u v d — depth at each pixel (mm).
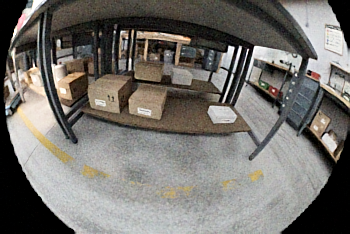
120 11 496
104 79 683
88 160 395
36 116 349
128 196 306
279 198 201
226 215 236
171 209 289
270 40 441
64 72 607
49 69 238
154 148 653
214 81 2494
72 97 581
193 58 3508
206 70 3573
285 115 404
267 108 1580
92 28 854
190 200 347
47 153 223
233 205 288
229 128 688
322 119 440
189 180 468
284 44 361
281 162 499
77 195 163
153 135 762
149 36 2946
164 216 246
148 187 389
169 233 154
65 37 895
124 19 659
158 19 688
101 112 591
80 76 670
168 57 3430
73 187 188
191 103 944
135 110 649
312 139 638
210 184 443
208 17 495
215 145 751
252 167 530
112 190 303
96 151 480
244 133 908
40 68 204
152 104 623
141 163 522
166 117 708
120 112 638
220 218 225
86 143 494
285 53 1580
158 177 461
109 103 594
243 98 1819
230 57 4497
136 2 372
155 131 805
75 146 425
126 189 340
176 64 3421
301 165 356
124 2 355
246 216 191
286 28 207
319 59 624
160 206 297
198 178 483
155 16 652
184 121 702
